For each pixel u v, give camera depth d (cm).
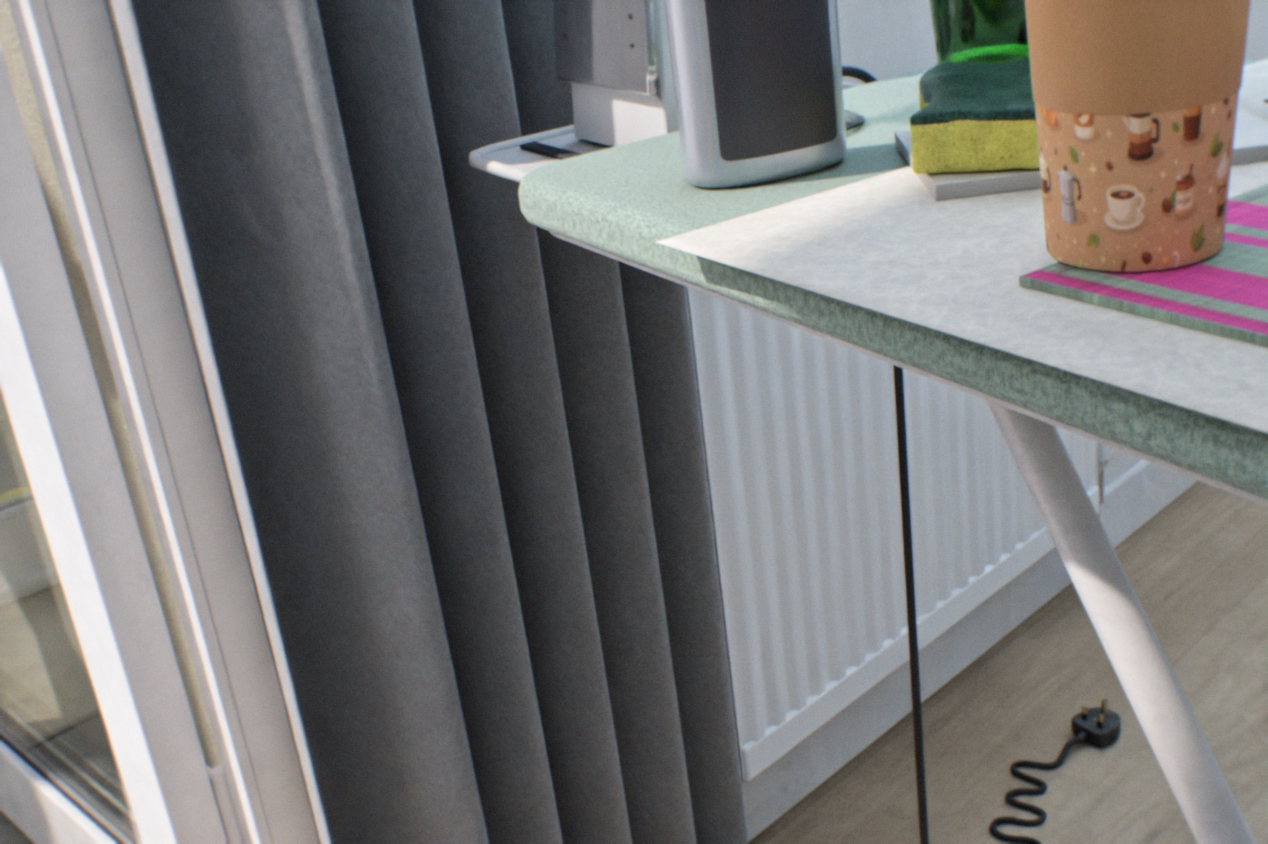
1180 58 44.1
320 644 110.1
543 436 109.2
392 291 101.6
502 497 114.5
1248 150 58.8
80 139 107.0
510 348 107.3
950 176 60.1
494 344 108.1
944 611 167.8
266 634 127.0
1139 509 214.9
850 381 147.2
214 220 98.0
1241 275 46.0
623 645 124.4
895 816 163.6
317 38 87.4
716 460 135.0
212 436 119.4
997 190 59.4
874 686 174.0
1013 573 177.4
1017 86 61.9
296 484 104.2
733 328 132.7
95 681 134.0
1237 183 56.6
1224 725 171.2
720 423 133.8
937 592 167.0
